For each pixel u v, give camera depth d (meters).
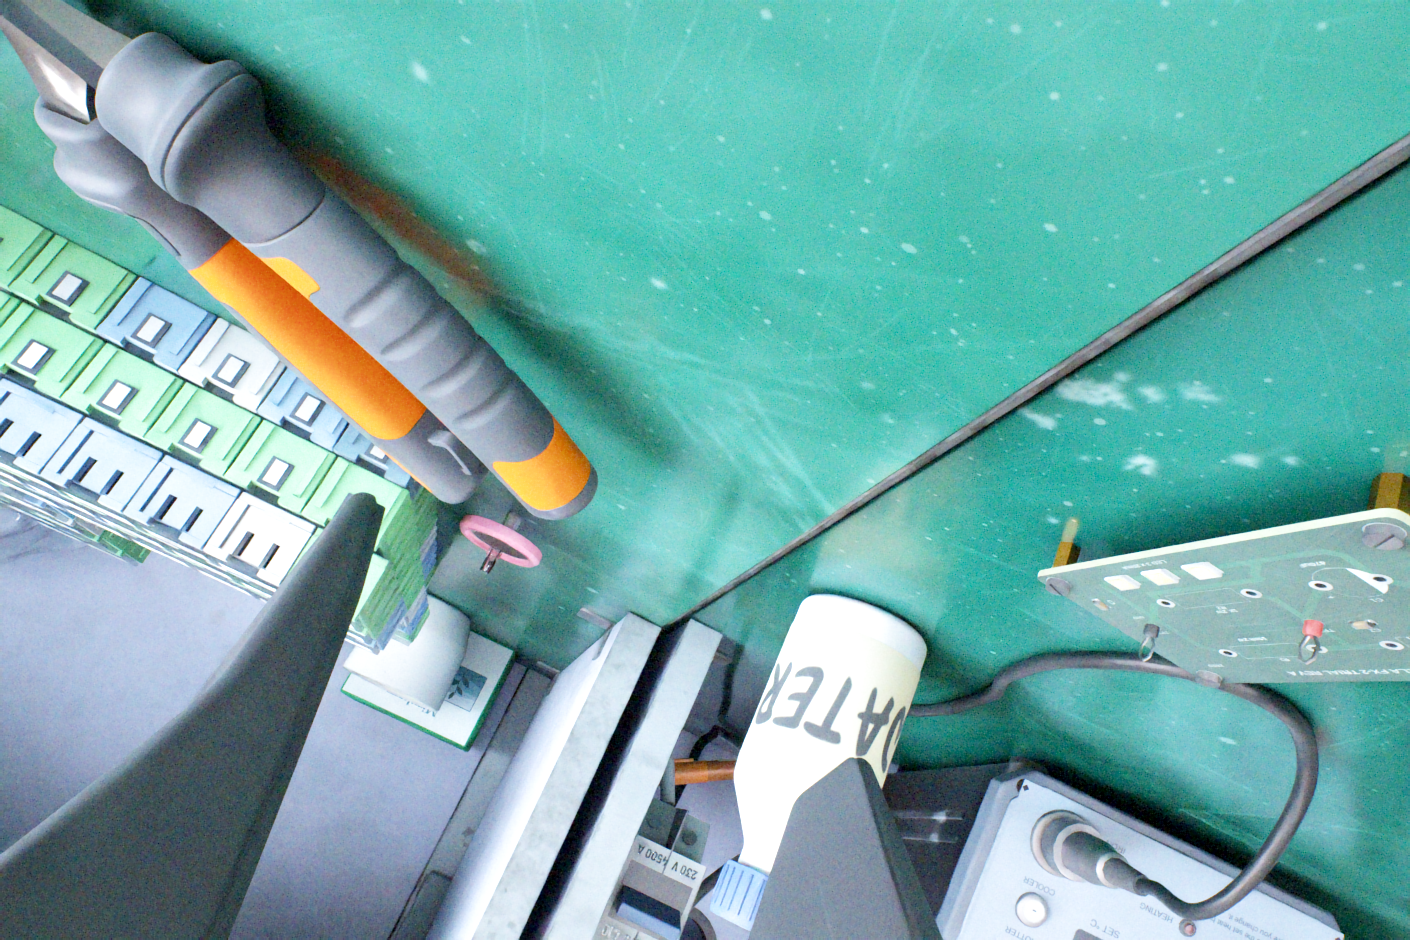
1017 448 0.195
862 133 0.125
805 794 0.127
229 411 0.299
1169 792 0.363
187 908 0.056
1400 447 0.151
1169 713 0.291
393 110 0.165
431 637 0.606
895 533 0.258
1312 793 0.264
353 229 0.183
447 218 0.189
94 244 0.290
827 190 0.137
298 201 0.177
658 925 0.397
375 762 0.707
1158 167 0.112
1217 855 0.414
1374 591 0.171
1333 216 0.120
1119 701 0.300
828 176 0.135
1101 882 0.334
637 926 0.406
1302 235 0.124
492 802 0.691
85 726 0.669
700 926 0.731
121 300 0.294
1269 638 0.202
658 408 0.226
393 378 0.240
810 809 0.125
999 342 0.151
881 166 0.129
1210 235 0.117
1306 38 0.093
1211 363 0.151
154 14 0.170
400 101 0.161
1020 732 0.376
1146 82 0.103
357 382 0.233
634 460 0.262
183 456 0.305
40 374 0.289
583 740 0.405
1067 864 0.353
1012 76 0.109
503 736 0.734
